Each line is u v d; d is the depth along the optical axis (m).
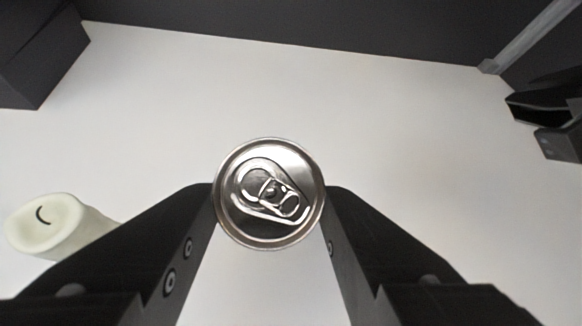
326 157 0.388
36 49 0.312
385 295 0.056
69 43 0.372
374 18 0.560
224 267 0.259
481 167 0.465
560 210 0.443
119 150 0.312
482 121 0.572
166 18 0.480
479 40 0.675
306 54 0.570
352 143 0.422
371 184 0.376
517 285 0.328
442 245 0.339
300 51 0.572
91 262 0.066
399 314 0.051
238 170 0.116
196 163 0.327
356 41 0.605
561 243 0.393
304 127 0.418
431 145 0.470
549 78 0.207
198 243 0.094
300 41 0.577
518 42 0.689
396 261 0.075
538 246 0.378
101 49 0.418
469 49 0.697
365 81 0.558
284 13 0.513
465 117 0.564
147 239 0.076
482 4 0.579
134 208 0.274
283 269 0.271
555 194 0.468
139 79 0.396
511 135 0.564
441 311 0.052
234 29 0.523
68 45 0.370
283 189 0.117
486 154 0.495
